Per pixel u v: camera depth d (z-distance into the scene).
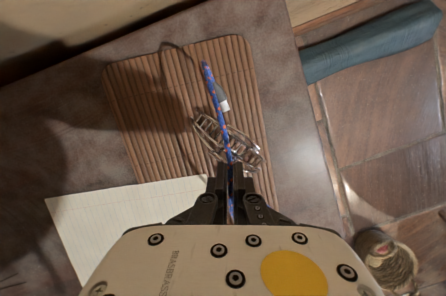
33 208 0.279
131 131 0.254
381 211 1.234
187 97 0.246
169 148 0.261
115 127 0.255
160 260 0.075
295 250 0.079
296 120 0.262
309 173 0.281
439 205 1.243
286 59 0.243
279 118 0.260
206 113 0.252
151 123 0.252
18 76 0.290
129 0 0.215
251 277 0.068
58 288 0.314
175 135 0.257
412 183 1.193
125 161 0.267
